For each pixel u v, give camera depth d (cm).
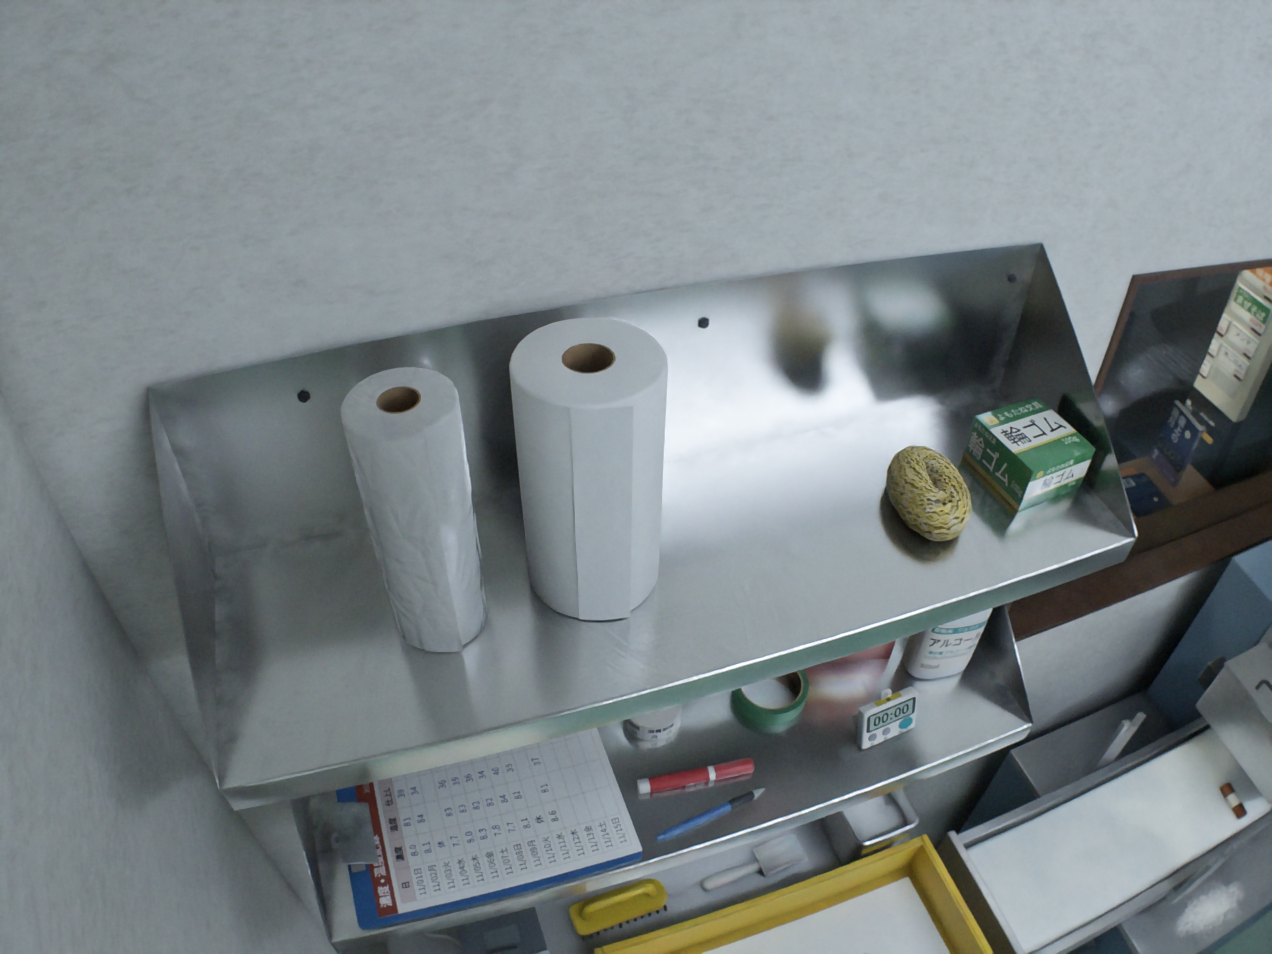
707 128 70.3
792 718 108.4
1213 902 139.7
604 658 73.8
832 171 76.6
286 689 70.2
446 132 63.7
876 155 76.9
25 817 51.3
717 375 87.1
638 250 75.8
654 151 70.2
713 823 97.9
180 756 91.2
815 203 78.3
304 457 77.4
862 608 78.0
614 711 71.8
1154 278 99.1
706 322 82.0
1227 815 143.4
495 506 87.0
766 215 77.5
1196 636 160.1
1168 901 141.1
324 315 69.9
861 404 96.4
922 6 68.3
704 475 90.8
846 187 78.2
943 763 104.2
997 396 102.1
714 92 68.3
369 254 67.9
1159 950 134.0
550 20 60.6
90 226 58.1
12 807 49.9
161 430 69.5
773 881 143.4
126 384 67.1
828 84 70.8
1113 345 104.5
